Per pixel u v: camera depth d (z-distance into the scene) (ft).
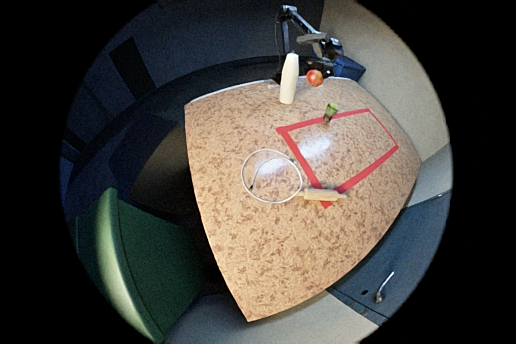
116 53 3.495
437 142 1.617
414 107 2.327
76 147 5.773
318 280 1.082
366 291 0.878
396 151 1.869
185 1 3.066
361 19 1.846
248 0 4.689
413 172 1.618
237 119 2.128
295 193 1.455
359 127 2.104
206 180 1.661
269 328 1.057
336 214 1.425
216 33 7.309
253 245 1.319
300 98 2.418
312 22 7.528
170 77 9.343
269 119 2.113
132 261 1.003
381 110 2.557
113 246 0.803
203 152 1.853
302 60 11.213
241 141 1.917
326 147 1.860
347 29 3.021
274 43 10.050
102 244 0.759
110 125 7.903
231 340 0.849
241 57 10.783
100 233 0.822
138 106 8.334
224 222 1.433
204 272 2.981
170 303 1.079
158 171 2.396
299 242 1.313
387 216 1.315
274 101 2.347
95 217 0.910
